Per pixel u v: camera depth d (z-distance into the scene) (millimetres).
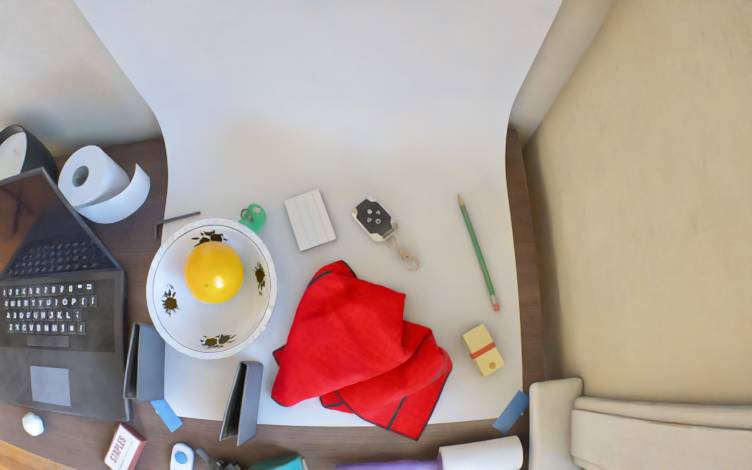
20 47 341
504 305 552
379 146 588
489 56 448
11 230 429
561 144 552
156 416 507
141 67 426
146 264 563
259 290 525
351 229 577
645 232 362
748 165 207
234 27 388
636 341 373
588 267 490
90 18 323
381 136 582
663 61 293
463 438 507
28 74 396
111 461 468
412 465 470
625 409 351
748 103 194
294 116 558
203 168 590
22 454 1100
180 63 433
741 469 166
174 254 522
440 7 374
